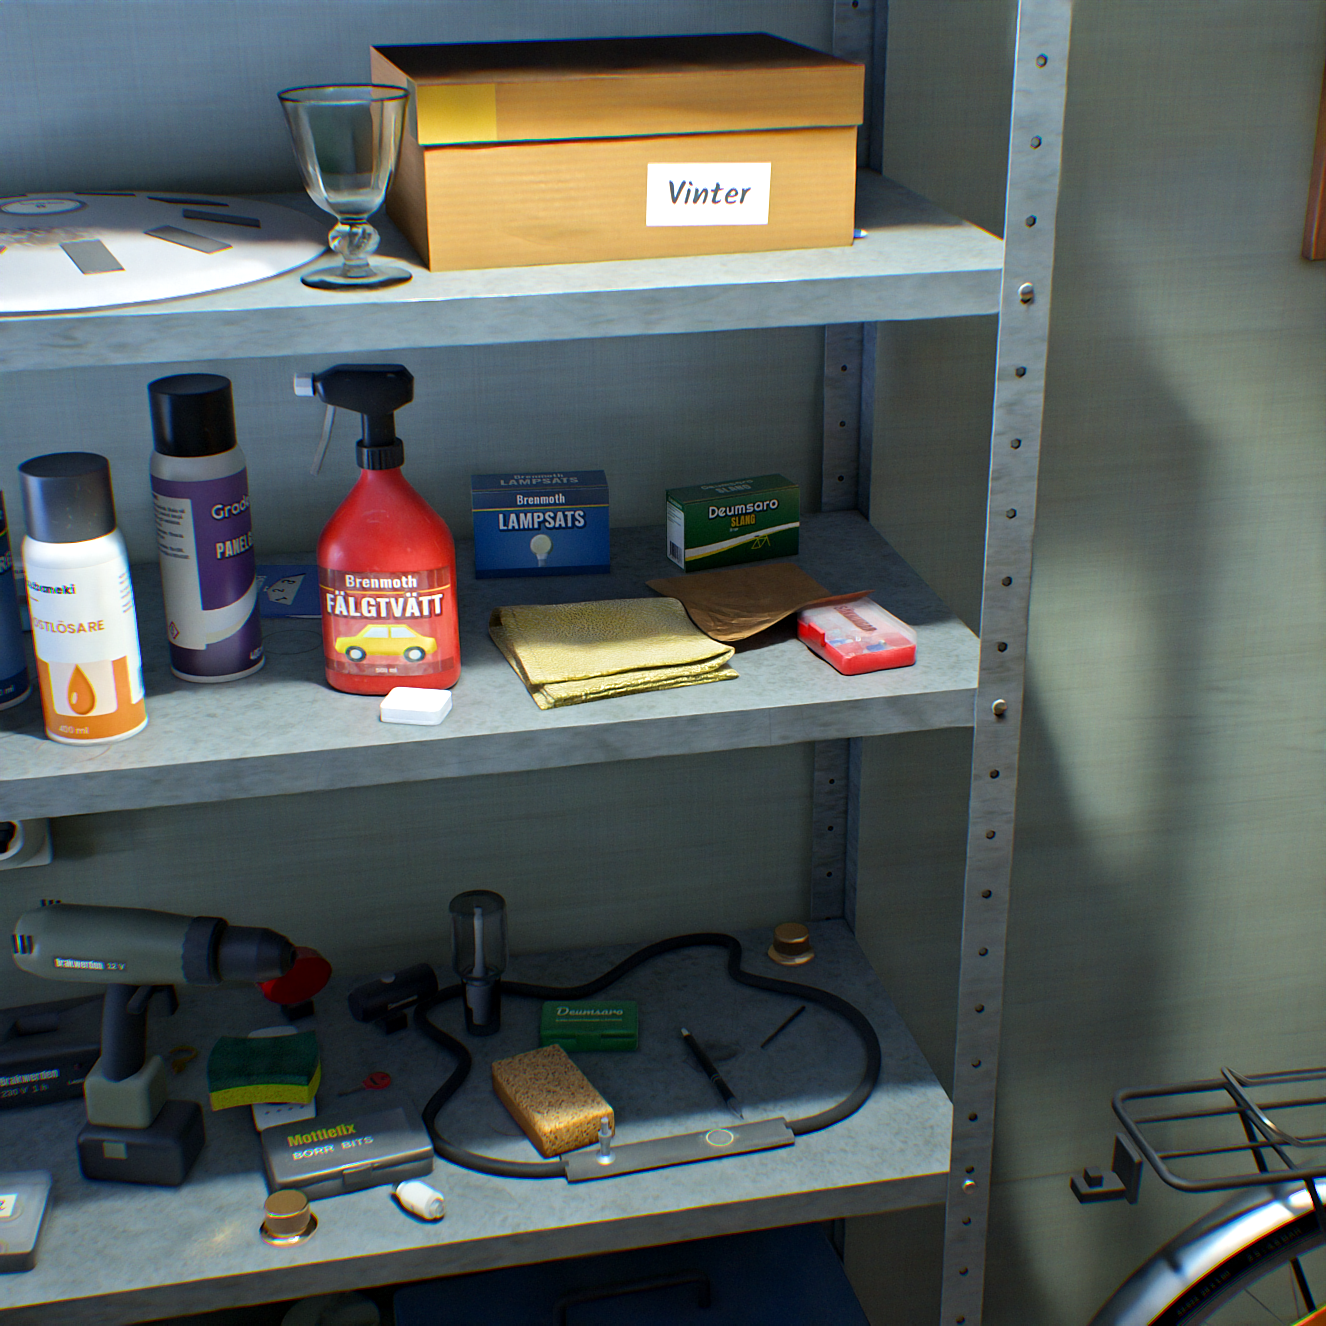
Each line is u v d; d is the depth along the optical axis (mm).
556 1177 1600
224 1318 2015
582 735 1389
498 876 1889
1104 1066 2129
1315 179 1782
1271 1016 2150
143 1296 1490
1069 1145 2160
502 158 1308
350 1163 1577
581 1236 1554
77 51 1539
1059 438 1837
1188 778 2011
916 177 1715
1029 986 2068
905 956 2021
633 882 1922
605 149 1324
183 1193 1586
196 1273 1500
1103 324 1804
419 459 1718
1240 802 2035
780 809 1926
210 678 1455
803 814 1933
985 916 1516
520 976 1874
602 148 1323
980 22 1676
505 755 1383
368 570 1391
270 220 1427
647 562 1681
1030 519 1396
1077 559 1889
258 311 1232
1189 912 2075
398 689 1413
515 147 1308
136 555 1698
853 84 1348
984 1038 1560
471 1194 1582
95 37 1538
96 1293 1482
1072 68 1708
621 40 1494
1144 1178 2200
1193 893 2067
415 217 1365
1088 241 1770
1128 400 1837
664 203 1347
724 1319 1775
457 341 1265
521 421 1724
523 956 1906
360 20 1573
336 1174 1572
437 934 1899
